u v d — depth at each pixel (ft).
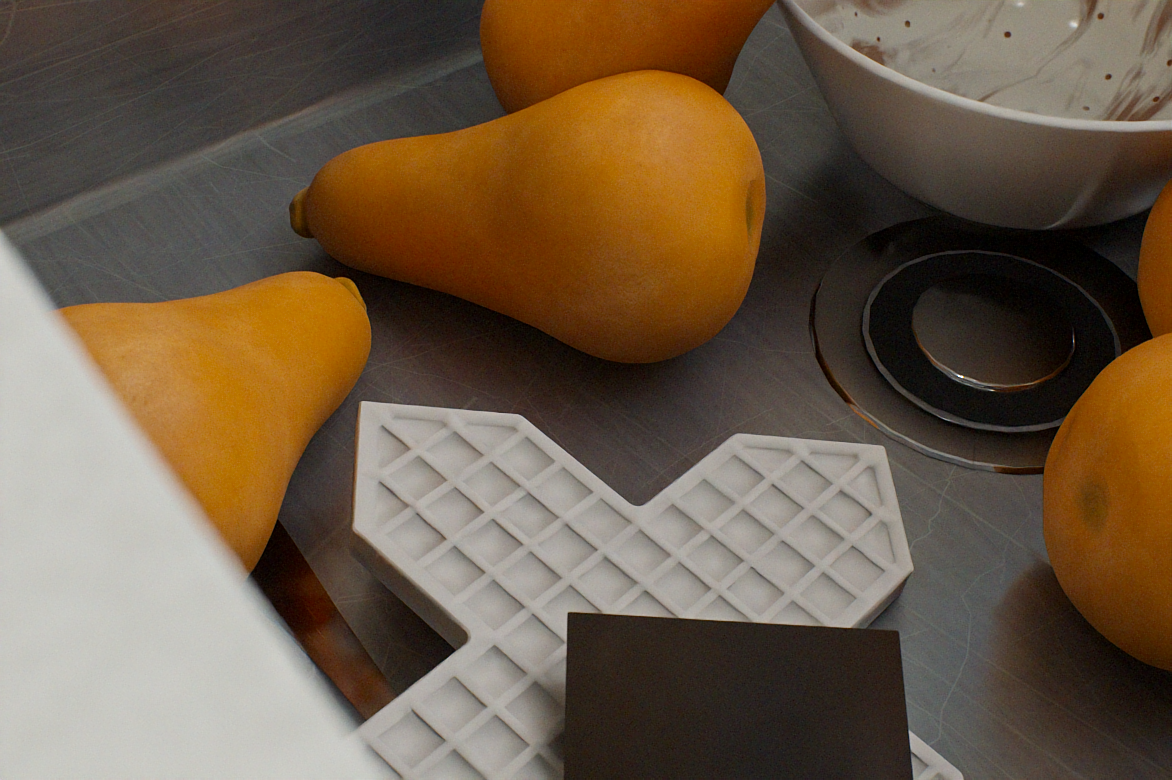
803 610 1.126
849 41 1.537
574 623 1.024
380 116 1.561
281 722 0.236
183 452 1.000
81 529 0.259
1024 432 1.295
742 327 1.374
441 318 1.375
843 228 1.463
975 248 1.447
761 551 1.153
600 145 1.205
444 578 1.089
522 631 1.071
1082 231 1.467
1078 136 1.216
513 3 1.397
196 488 1.004
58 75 1.380
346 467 1.261
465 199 1.275
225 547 1.031
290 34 1.497
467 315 1.378
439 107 1.572
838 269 1.419
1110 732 1.113
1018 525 1.235
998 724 1.115
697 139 1.210
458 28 1.611
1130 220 1.479
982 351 1.345
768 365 1.345
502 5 1.409
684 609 1.108
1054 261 1.433
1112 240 1.460
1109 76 1.563
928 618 1.175
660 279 1.202
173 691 0.239
